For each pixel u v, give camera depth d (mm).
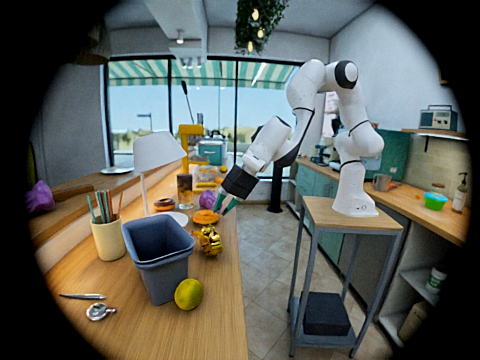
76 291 411
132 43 2703
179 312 400
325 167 2332
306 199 1121
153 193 1166
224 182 651
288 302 1383
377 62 1962
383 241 1221
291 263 1979
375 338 1146
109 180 850
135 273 505
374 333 1187
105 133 3072
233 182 618
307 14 2326
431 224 860
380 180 1373
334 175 1889
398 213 1111
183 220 795
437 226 826
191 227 778
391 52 1736
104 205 533
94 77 2768
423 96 1437
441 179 1310
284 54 2962
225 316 399
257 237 2454
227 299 444
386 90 1873
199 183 1341
